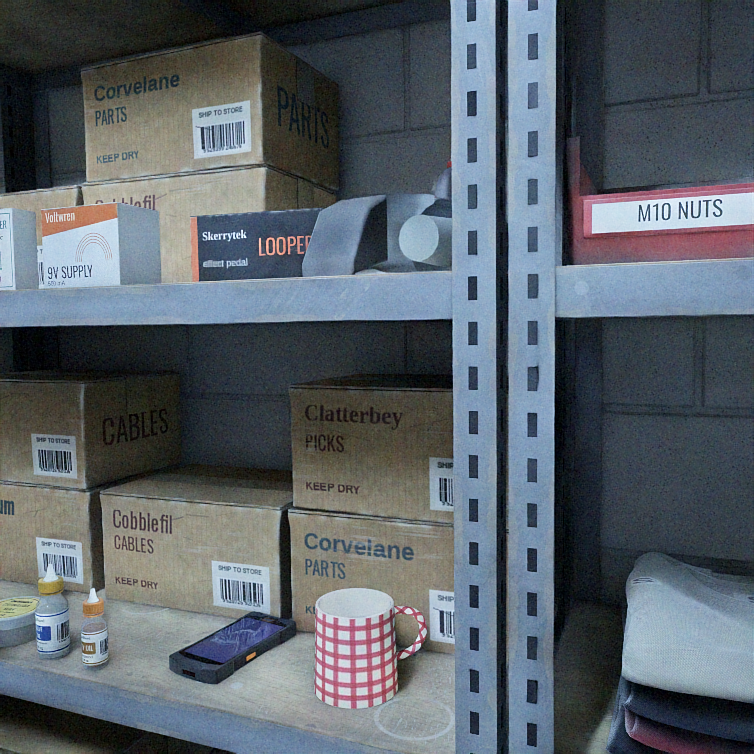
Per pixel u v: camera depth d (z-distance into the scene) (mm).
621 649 861
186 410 1262
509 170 584
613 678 791
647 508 982
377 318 640
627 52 951
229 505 957
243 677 804
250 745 724
